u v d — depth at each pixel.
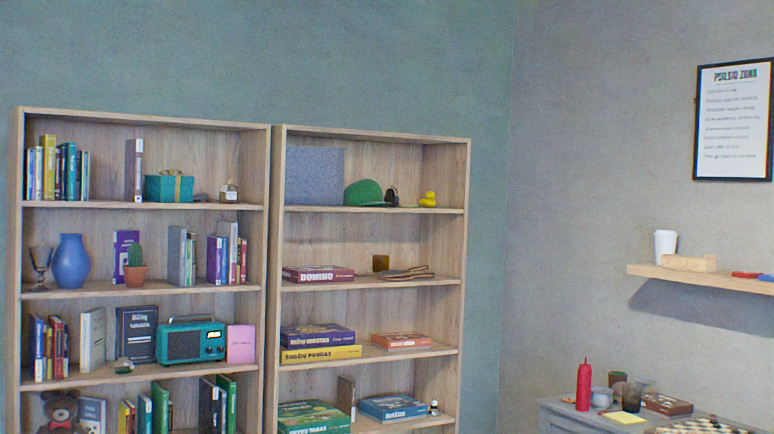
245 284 3.051
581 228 3.603
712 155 3.001
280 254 3.003
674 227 3.166
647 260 3.280
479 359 4.014
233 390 3.051
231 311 3.272
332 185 3.271
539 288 3.835
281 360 3.081
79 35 2.917
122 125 2.998
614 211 3.437
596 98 3.532
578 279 3.615
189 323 3.023
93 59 2.949
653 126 3.260
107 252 2.994
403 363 3.742
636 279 3.328
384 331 3.676
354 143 3.538
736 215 2.926
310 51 3.424
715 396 2.990
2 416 2.843
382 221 3.638
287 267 3.249
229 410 3.051
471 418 4.008
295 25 3.379
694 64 3.090
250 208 2.999
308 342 3.161
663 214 3.213
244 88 3.274
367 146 3.574
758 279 2.676
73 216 2.921
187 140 3.136
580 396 2.983
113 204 2.729
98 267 2.979
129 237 2.948
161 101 3.094
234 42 3.240
